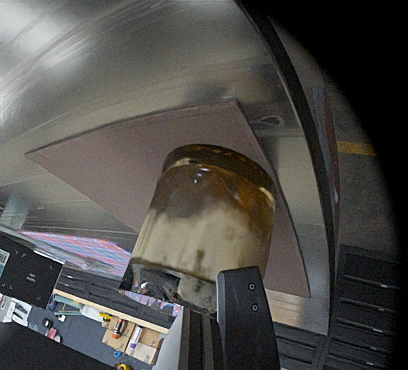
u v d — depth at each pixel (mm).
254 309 112
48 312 4702
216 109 112
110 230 413
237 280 117
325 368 1262
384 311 985
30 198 405
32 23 98
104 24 89
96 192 288
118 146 188
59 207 398
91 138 191
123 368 3176
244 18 56
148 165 197
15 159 284
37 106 176
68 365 52
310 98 500
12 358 51
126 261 565
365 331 1074
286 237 192
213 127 126
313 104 652
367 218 951
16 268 953
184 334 91
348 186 889
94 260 673
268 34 63
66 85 144
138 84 123
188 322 99
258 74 79
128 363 3214
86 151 212
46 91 156
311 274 231
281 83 76
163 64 102
